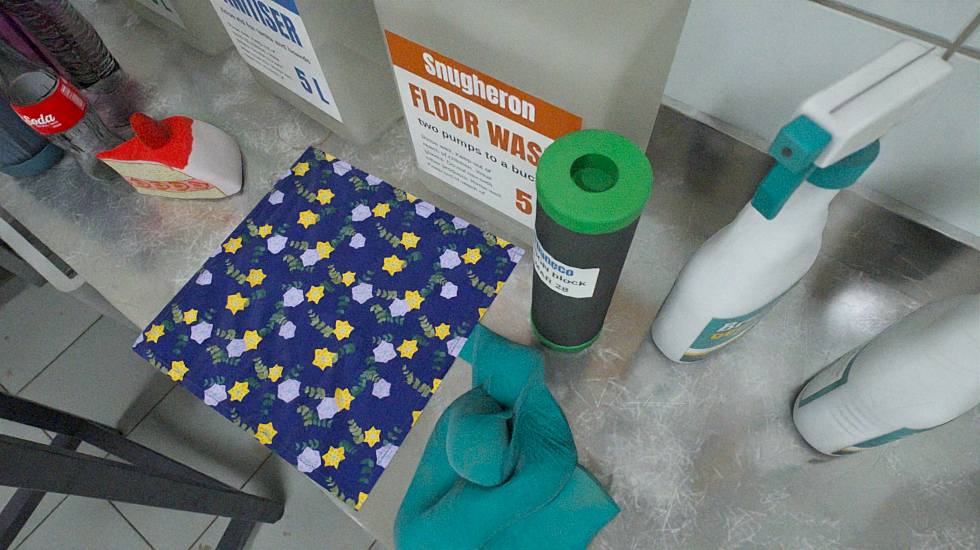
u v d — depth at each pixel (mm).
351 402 455
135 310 508
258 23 490
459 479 408
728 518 399
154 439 1262
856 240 457
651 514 404
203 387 469
